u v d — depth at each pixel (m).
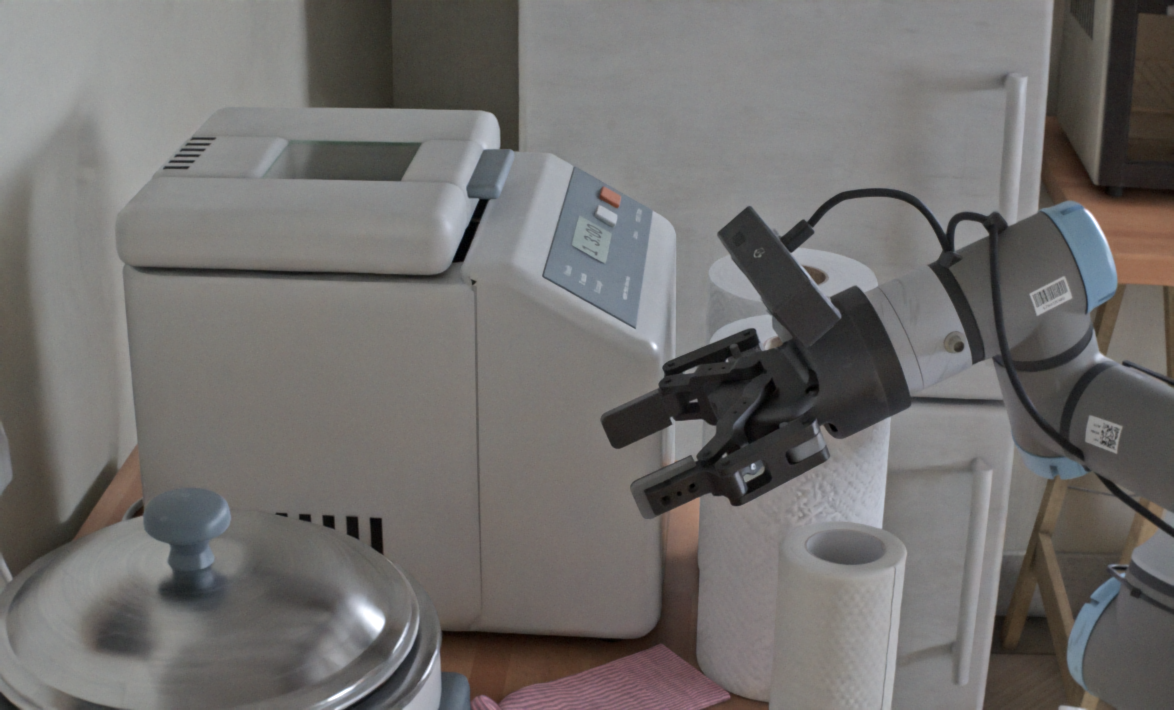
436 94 2.866
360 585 0.976
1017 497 3.044
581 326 1.190
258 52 2.024
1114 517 3.044
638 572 1.253
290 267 1.190
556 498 1.236
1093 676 1.255
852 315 1.032
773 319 1.052
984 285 1.030
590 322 1.190
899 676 2.385
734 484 0.995
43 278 1.392
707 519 1.220
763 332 1.216
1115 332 2.921
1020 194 2.130
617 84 2.122
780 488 1.167
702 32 2.091
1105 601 1.256
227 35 1.891
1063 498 2.905
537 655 1.282
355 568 0.990
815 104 2.111
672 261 1.368
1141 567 1.228
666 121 2.134
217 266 1.195
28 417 1.371
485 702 1.142
